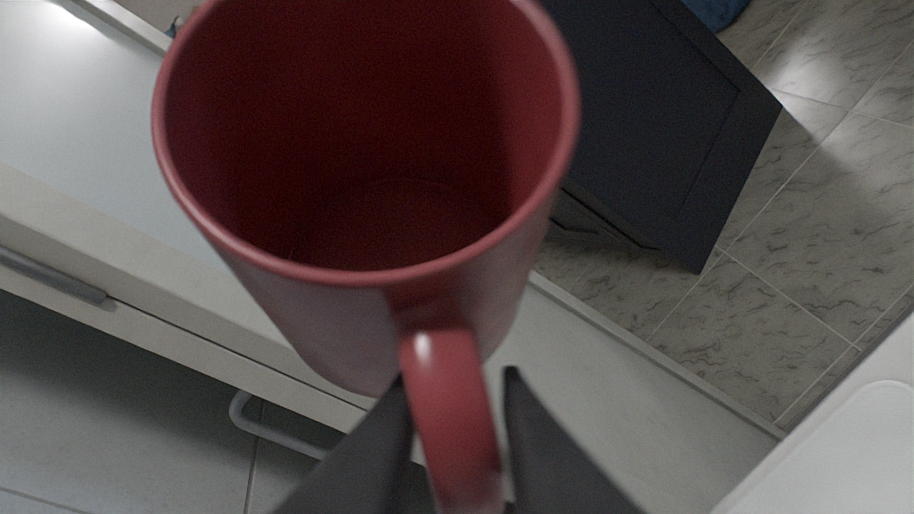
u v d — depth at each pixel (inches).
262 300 5.05
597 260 80.27
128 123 19.37
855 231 52.36
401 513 3.87
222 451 20.71
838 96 61.16
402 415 4.39
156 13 175.00
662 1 58.52
